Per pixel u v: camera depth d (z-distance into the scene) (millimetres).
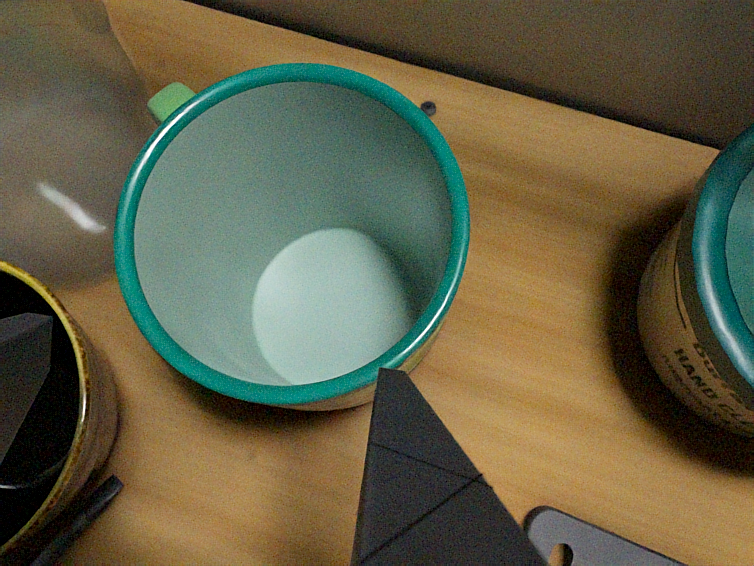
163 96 199
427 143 169
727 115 263
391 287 267
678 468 247
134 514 256
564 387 257
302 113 191
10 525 221
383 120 180
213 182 202
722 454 248
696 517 243
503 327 265
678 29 228
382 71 297
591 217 274
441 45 284
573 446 252
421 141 171
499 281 269
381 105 174
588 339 261
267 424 261
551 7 239
